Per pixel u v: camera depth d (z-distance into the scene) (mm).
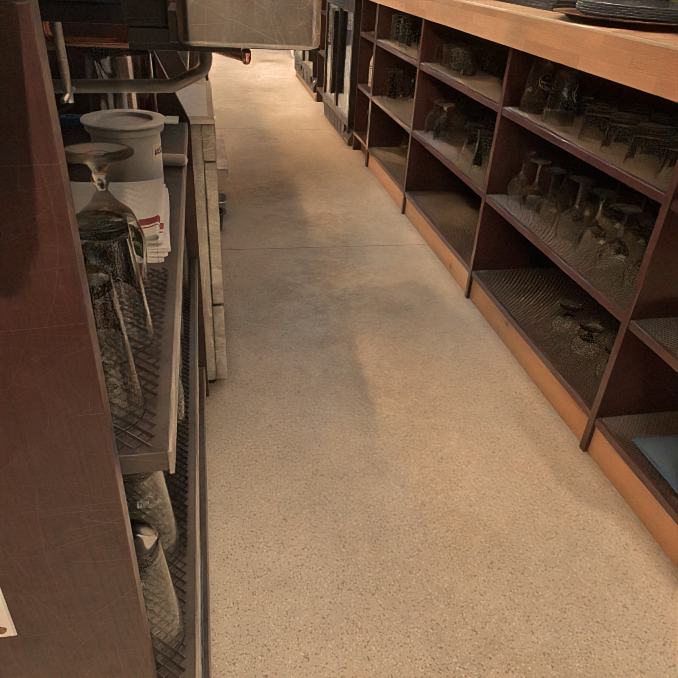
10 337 376
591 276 1591
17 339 378
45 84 311
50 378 397
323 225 2857
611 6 1511
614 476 1515
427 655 1124
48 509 454
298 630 1150
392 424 1672
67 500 453
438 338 2065
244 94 5273
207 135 1394
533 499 1467
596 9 1557
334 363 1904
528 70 1912
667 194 1270
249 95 5250
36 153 325
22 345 381
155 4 629
